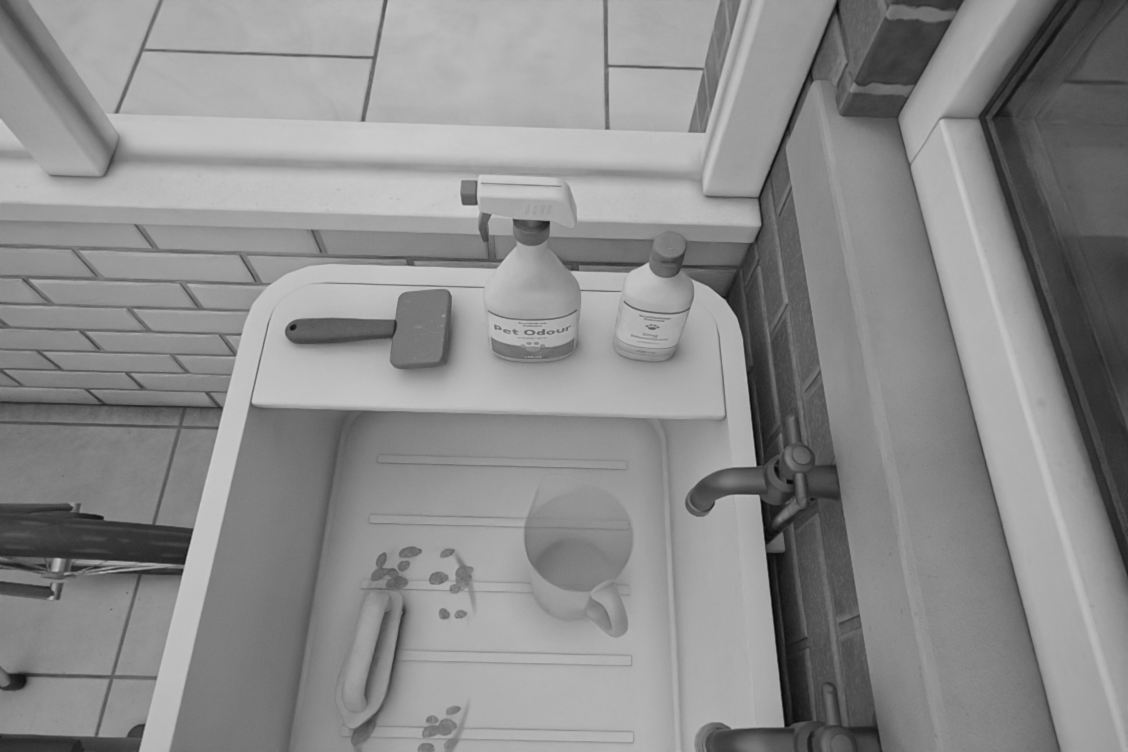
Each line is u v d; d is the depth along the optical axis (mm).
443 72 1908
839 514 649
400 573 1003
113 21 1963
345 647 958
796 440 586
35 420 1445
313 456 984
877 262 602
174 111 1823
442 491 1057
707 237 927
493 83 1895
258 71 1893
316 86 1874
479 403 808
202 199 900
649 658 962
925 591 483
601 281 884
